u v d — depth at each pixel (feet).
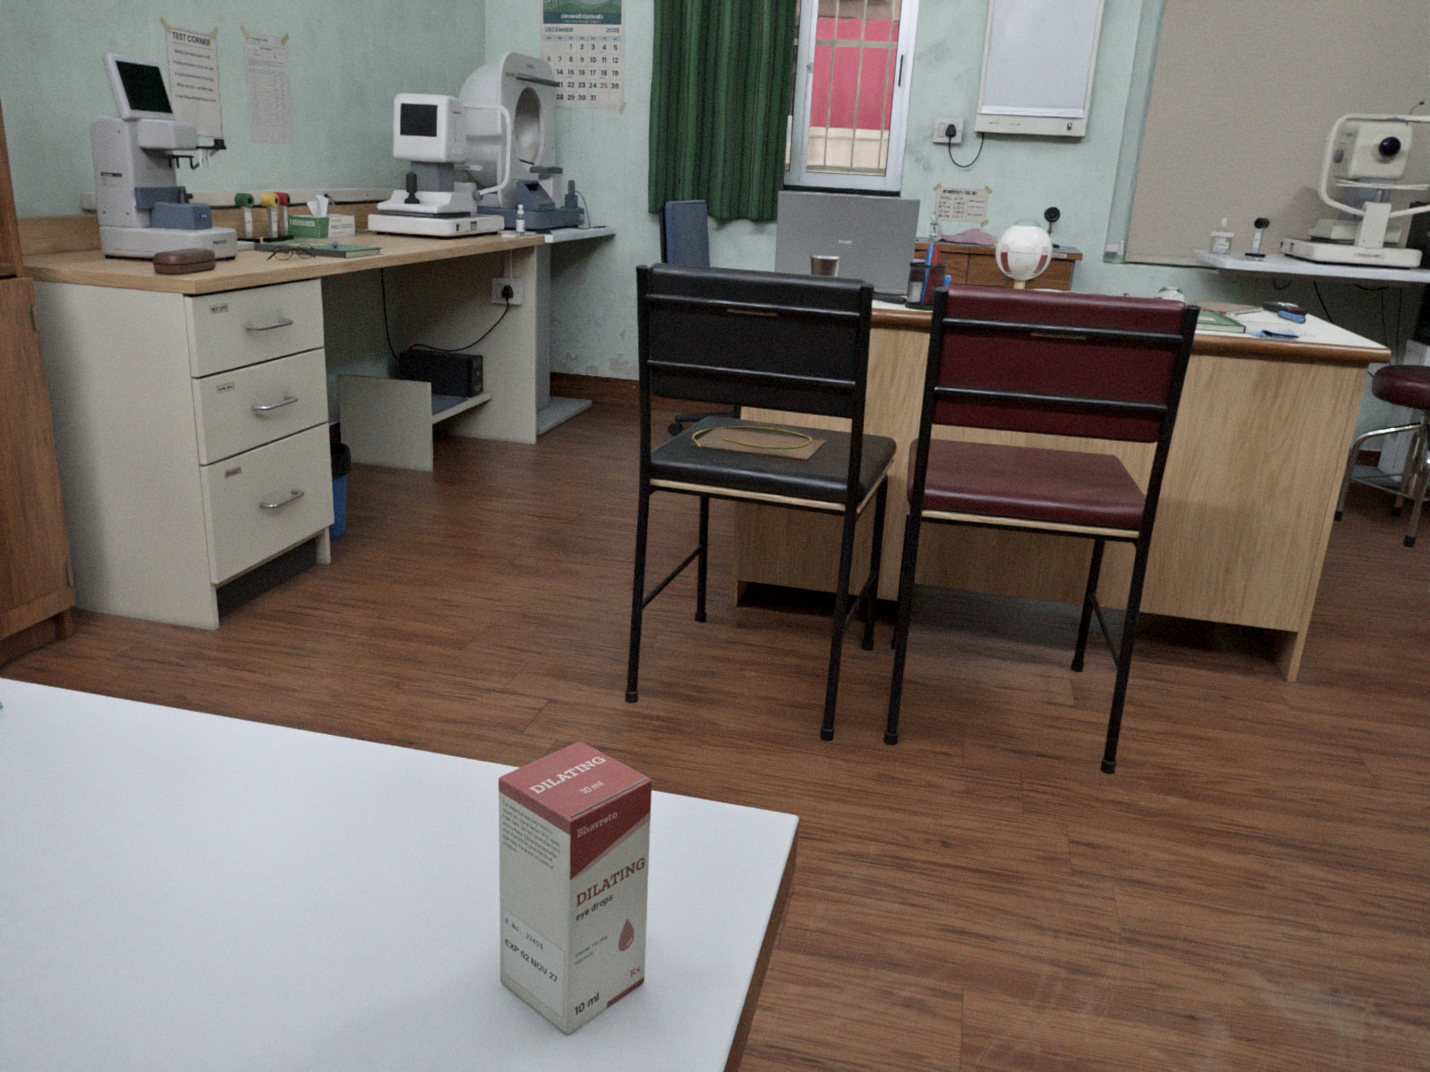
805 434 7.778
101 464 7.862
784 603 9.145
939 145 14.190
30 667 7.361
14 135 8.039
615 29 14.676
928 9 13.767
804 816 6.150
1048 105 13.545
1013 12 13.340
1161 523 8.066
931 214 14.453
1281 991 4.999
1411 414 12.518
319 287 8.735
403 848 1.265
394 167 13.203
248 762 1.423
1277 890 5.725
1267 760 7.035
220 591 8.235
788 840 1.321
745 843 1.310
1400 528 12.197
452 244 11.058
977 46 13.762
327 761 1.435
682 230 13.357
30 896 1.153
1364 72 13.114
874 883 5.603
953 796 6.430
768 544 8.801
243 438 8.032
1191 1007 4.871
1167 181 13.918
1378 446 14.044
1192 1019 4.801
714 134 14.705
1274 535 7.912
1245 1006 4.895
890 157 14.829
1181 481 7.950
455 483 11.945
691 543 10.466
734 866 1.266
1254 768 6.928
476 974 1.078
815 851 5.839
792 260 8.892
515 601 8.885
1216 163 13.738
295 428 8.645
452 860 1.249
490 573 9.446
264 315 8.100
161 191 8.225
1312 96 13.303
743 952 1.128
